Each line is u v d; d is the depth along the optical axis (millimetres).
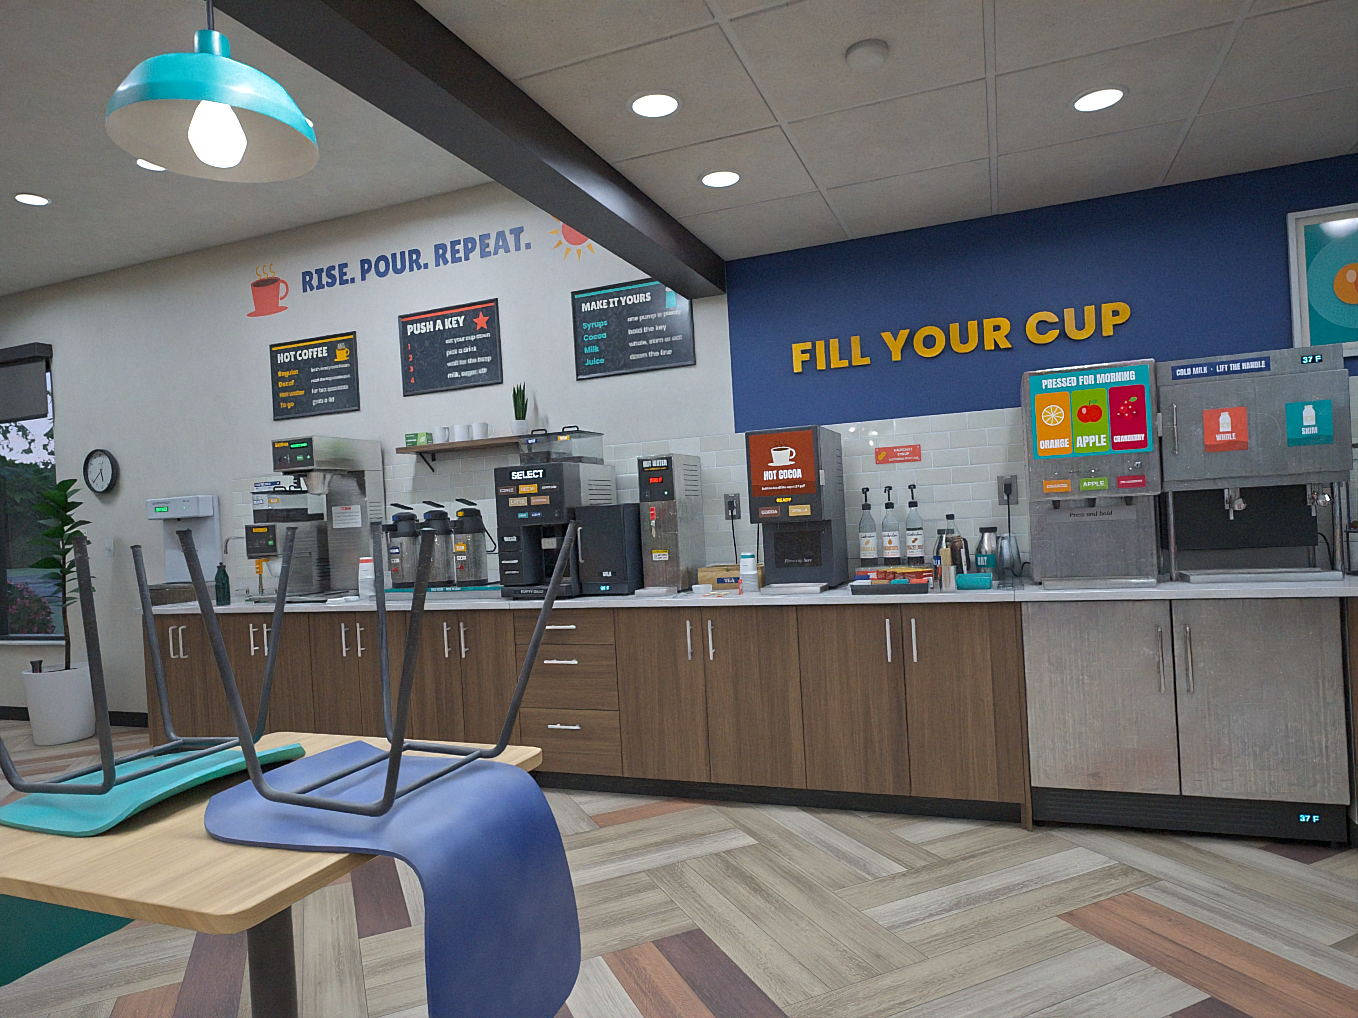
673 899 2650
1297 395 2862
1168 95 2581
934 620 3119
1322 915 2328
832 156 2889
